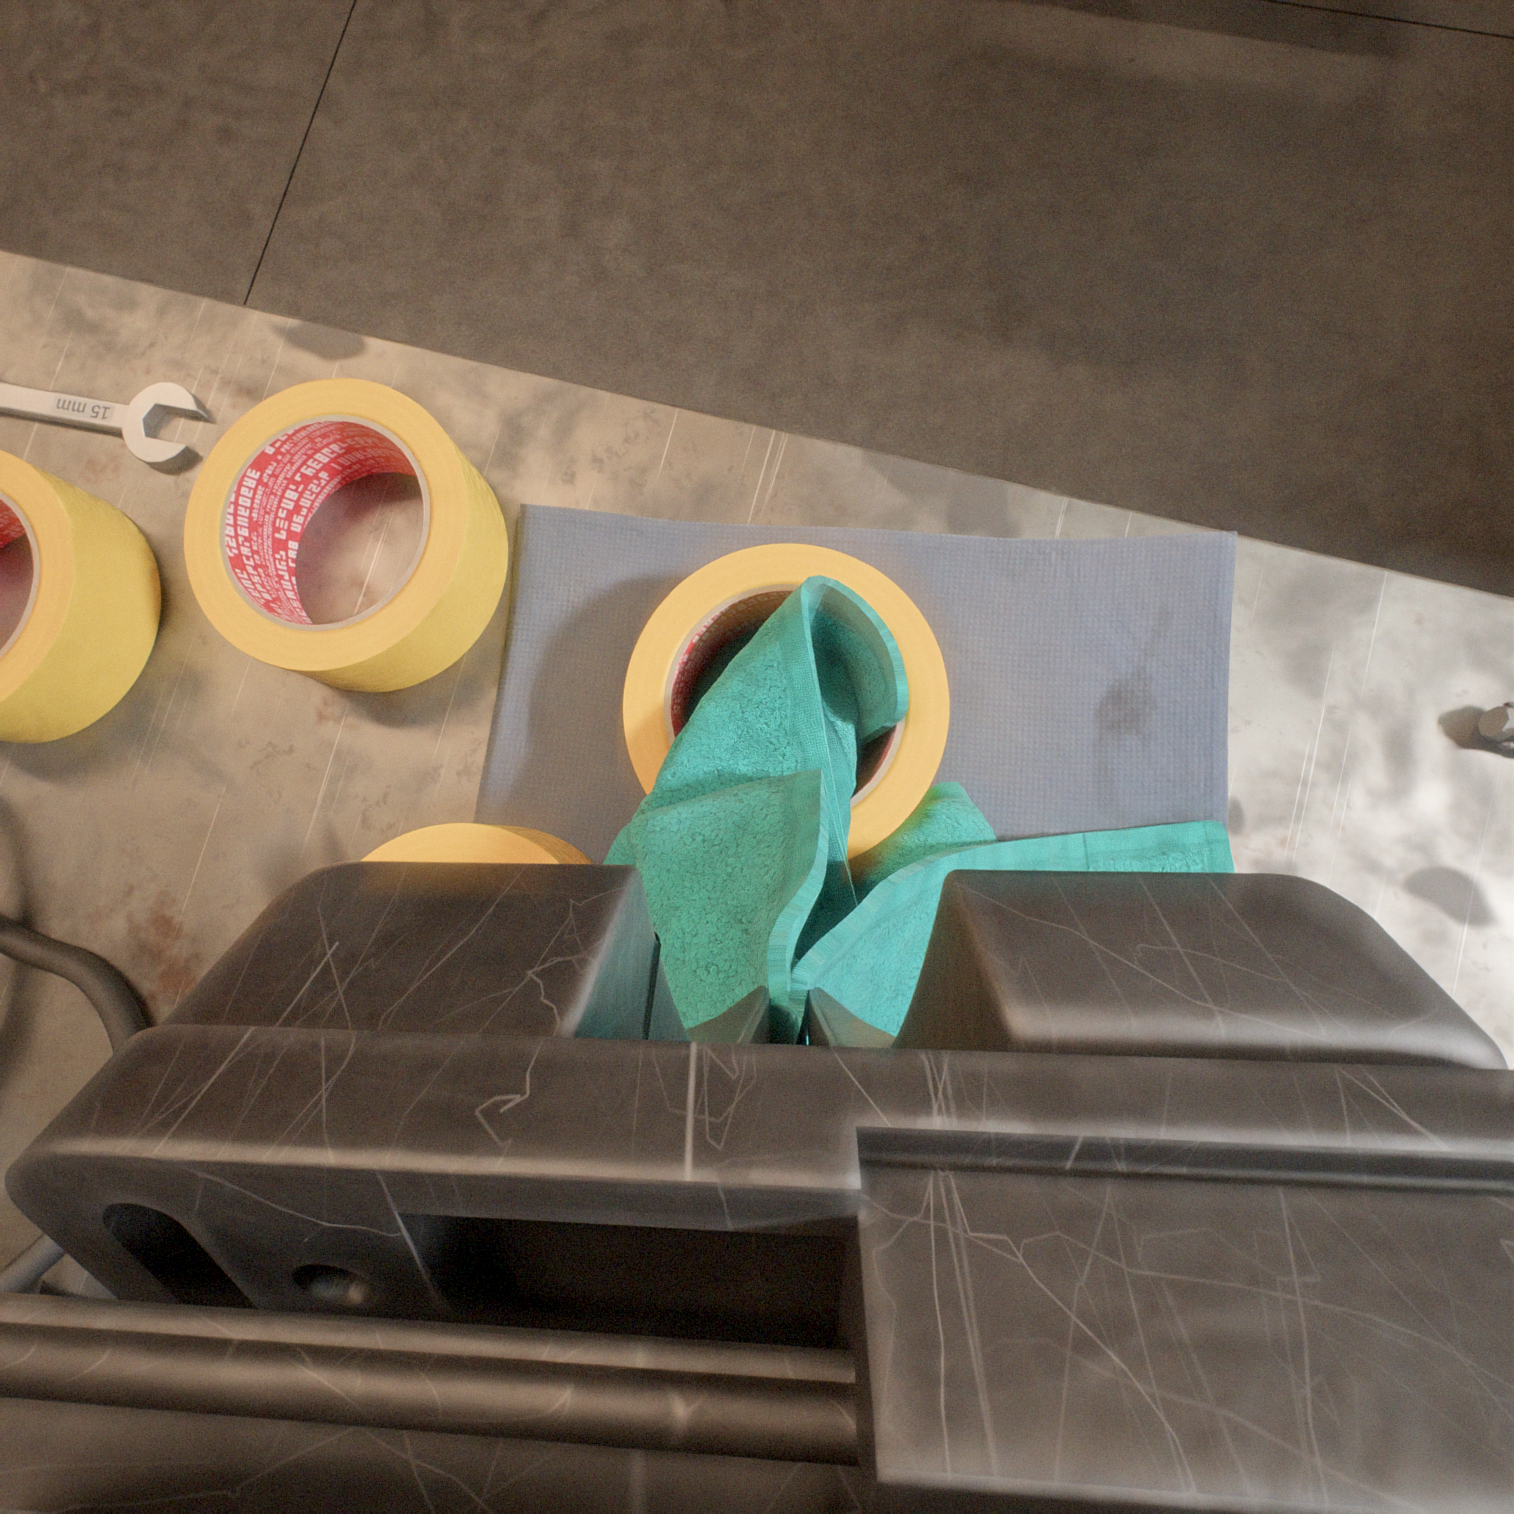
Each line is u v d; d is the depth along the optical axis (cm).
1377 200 117.5
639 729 23.2
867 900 16.5
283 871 27.5
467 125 132.9
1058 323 119.5
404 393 29.4
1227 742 25.2
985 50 126.2
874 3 129.0
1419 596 25.3
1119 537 26.3
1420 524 111.1
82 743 28.8
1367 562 111.1
